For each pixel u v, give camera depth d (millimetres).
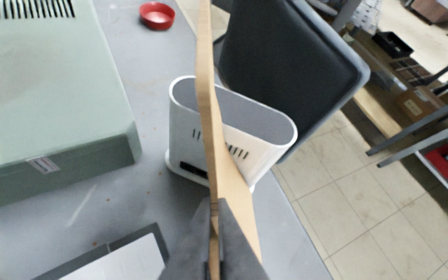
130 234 218
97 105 214
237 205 192
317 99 391
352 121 1606
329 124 1535
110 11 410
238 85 623
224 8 1088
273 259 246
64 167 208
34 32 244
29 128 188
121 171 260
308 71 390
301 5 382
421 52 2478
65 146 187
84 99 214
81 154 203
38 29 248
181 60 383
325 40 354
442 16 2846
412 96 1445
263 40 474
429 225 1275
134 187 253
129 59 357
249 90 576
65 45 244
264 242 253
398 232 1206
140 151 266
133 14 421
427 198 1378
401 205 1306
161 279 65
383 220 1224
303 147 1372
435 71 2307
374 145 1525
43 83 213
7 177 184
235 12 548
